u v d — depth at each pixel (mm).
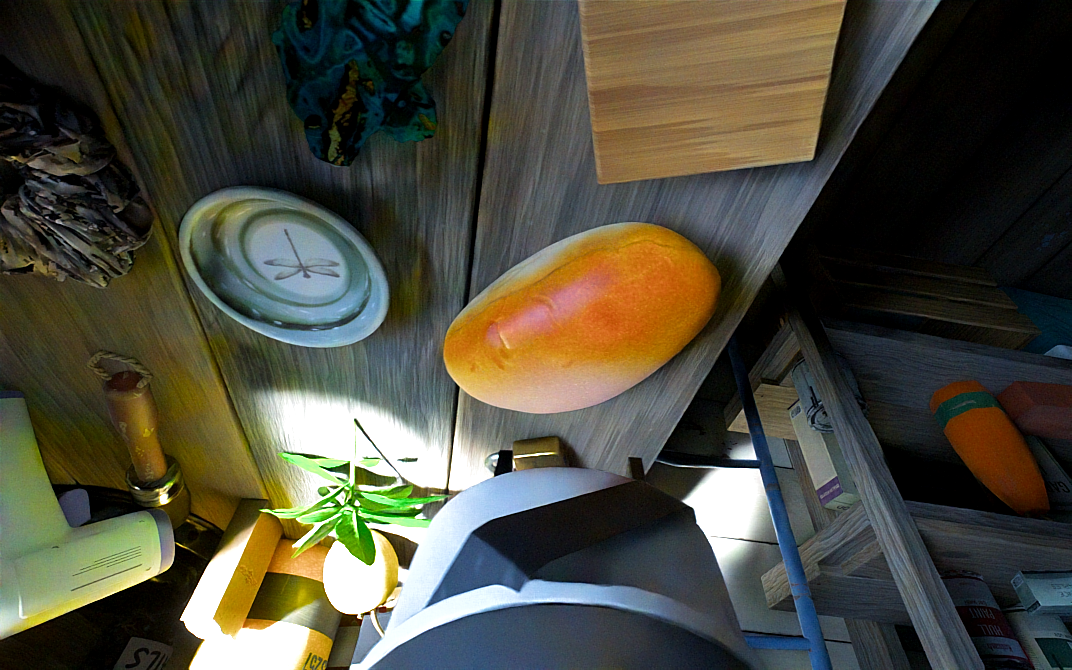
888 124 1087
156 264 282
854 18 190
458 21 189
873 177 1171
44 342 328
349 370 338
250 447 415
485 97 217
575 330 233
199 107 221
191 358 335
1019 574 807
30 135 208
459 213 253
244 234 254
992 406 1045
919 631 658
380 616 524
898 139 1109
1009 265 1330
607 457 401
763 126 195
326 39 195
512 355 247
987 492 1194
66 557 346
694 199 244
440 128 224
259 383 350
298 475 435
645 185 239
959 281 1358
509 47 200
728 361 1552
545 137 225
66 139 212
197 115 223
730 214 249
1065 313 1329
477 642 71
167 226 264
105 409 377
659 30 173
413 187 244
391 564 483
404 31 192
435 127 217
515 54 202
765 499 1253
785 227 253
